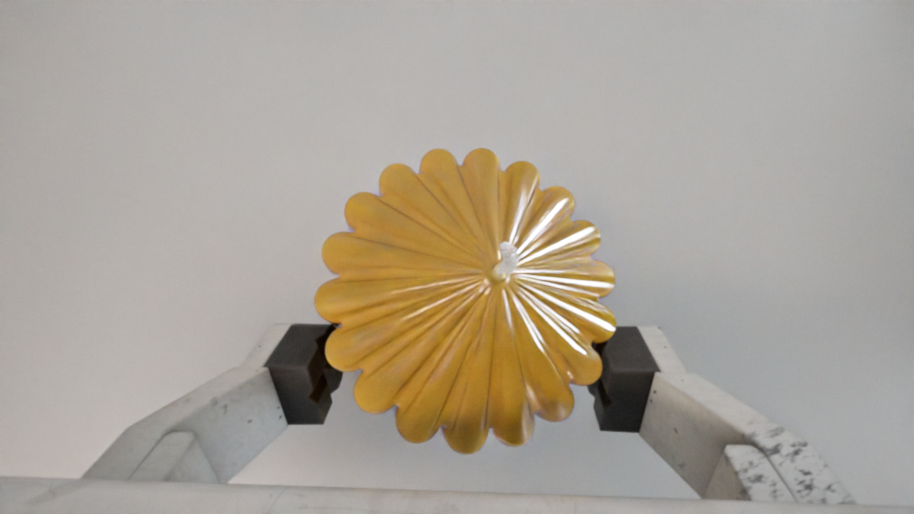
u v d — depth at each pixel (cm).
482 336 6.8
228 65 19.7
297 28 20.8
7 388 15.5
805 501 5.5
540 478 18.3
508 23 23.2
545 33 23.5
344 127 20.1
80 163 17.6
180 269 17.4
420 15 22.3
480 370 6.9
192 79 19.3
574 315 7.6
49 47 18.4
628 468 19.1
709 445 7.2
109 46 18.9
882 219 25.1
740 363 21.3
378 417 17.6
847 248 24.1
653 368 8.0
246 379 8.1
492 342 6.8
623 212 21.9
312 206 19.0
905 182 26.1
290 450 16.7
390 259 7.2
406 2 22.3
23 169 17.2
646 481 19.1
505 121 21.8
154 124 18.5
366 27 21.5
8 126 17.4
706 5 26.3
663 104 24.0
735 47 25.9
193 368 16.7
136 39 19.2
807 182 24.7
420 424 7.2
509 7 23.4
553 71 23.1
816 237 23.9
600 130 22.8
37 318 16.1
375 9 21.8
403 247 7.3
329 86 20.4
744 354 21.4
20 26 18.4
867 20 28.7
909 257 24.8
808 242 23.7
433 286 6.8
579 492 18.4
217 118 19.1
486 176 8.1
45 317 16.2
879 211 25.2
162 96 18.9
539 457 18.5
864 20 28.7
